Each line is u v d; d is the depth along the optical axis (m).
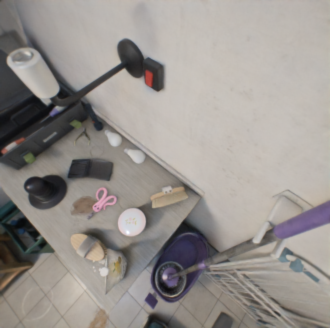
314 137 0.263
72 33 0.511
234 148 0.401
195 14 0.251
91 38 0.465
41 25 0.609
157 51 0.346
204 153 0.502
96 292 0.581
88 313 1.256
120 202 0.707
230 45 0.249
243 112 0.315
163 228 0.670
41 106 0.817
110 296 0.578
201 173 0.606
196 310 1.279
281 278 0.836
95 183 0.737
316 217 0.268
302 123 0.260
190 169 0.643
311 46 0.194
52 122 0.732
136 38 0.359
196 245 1.420
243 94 0.290
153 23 0.307
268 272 0.655
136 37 0.357
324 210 0.258
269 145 0.329
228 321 1.229
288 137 0.291
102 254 0.588
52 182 0.718
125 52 0.381
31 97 0.789
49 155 0.785
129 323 1.239
